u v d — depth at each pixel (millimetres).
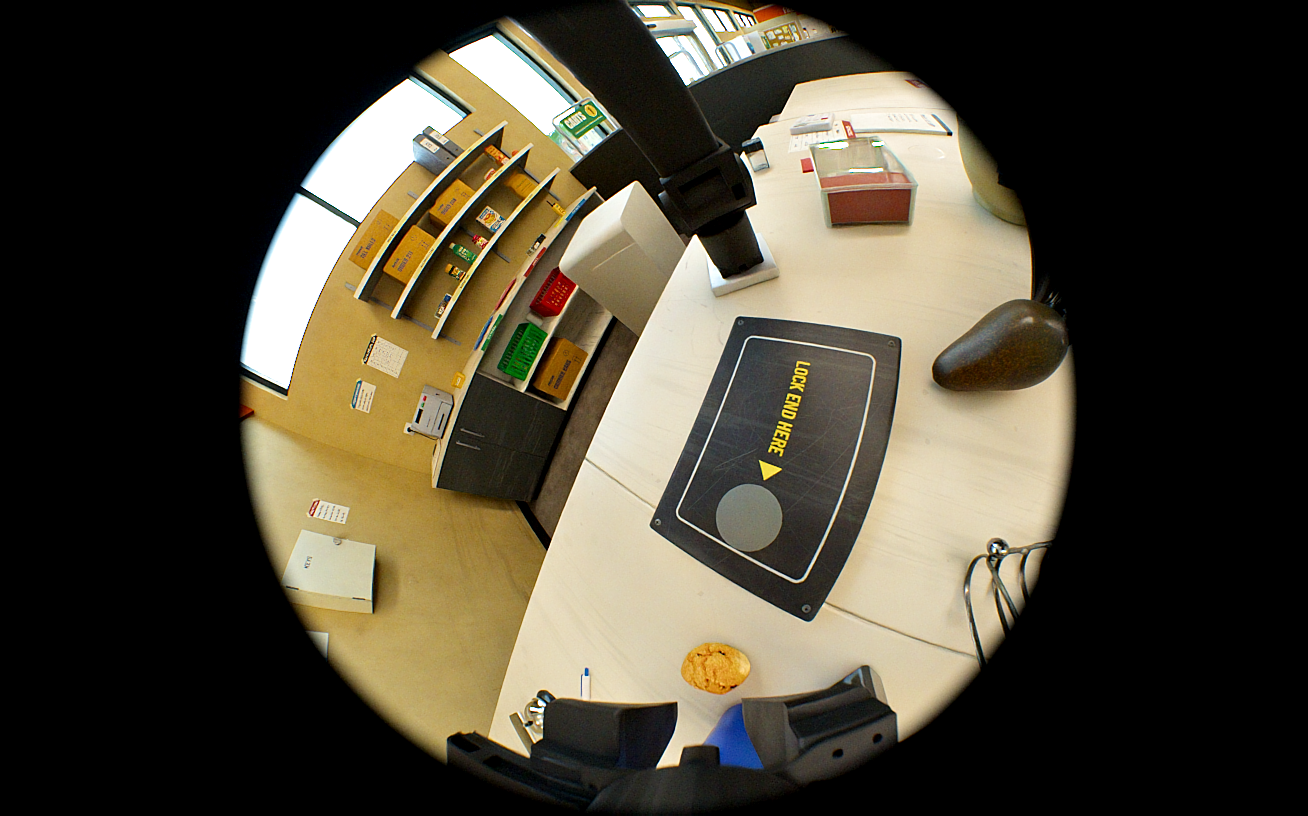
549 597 261
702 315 277
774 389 186
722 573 157
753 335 213
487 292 1504
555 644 226
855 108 233
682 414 246
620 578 217
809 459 153
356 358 889
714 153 118
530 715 151
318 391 693
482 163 1057
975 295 98
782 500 154
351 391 895
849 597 109
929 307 129
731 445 192
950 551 78
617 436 288
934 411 114
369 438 1037
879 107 190
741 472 179
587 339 2048
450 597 674
